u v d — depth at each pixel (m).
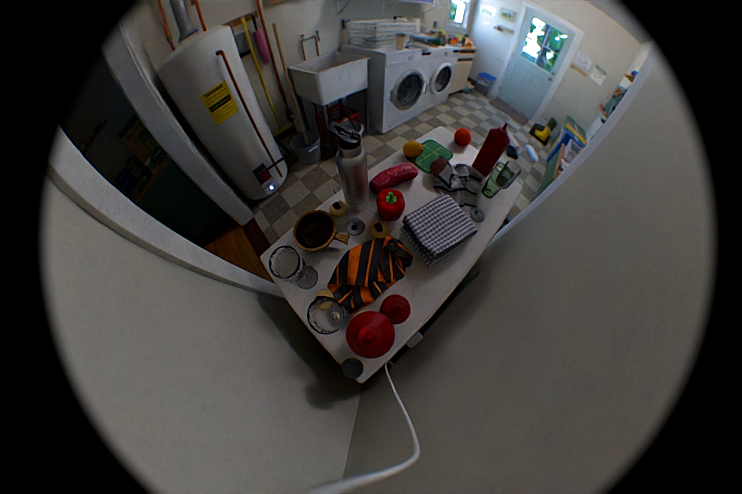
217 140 0.881
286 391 0.303
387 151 1.835
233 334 0.305
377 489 0.110
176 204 0.937
